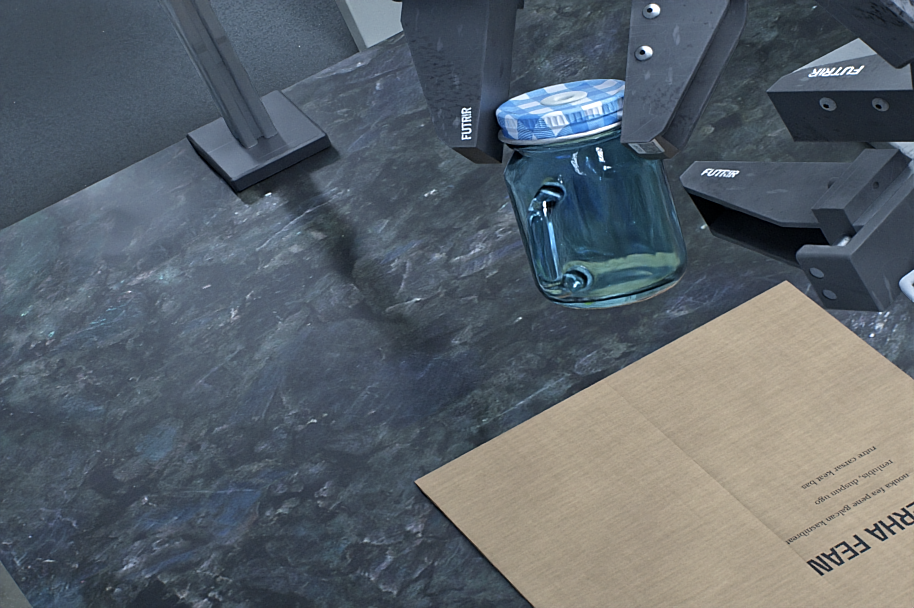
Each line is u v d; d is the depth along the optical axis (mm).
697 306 1272
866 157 806
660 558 1156
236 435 1286
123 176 1462
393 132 1431
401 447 1252
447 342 1298
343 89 1471
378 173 1408
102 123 2934
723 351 1241
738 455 1190
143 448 1296
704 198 846
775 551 1143
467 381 1274
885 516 1142
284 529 1231
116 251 1415
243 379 1315
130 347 1354
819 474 1169
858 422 1186
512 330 1292
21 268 1424
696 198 862
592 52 1439
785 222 806
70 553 1255
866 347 1219
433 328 1308
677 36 908
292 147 1425
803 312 1246
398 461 1245
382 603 1182
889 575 1118
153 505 1265
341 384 1294
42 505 1284
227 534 1238
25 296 1406
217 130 1453
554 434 1228
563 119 912
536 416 1240
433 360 1291
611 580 1154
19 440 1323
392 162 1412
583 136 913
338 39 2940
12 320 1394
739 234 853
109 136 2912
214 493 1260
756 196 827
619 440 1215
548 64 1441
